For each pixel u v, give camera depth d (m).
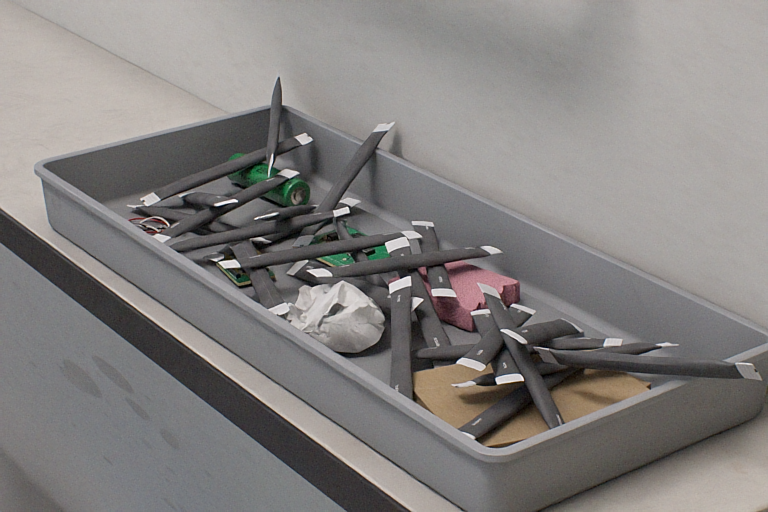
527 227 0.926
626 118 0.872
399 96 1.035
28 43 1.375
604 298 0.887
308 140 1.068
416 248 0.987
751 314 0.832
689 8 0.816
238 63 1.188
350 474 0.772
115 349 1.489
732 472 0.765
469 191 0.966
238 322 0.858
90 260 0.987
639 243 0.887
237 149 1.096
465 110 0.984
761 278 0.820
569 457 0.734
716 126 0.820
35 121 1.205
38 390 1.672
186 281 0.893
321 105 1.112
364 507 0.769
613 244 0.905
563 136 0.917
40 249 1.016
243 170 1.062
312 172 1.087
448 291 0.888
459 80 0.981
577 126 0.905
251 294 0.935
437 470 0.744
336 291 0.864
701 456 0.778
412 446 0.755
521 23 0.923
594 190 0.907
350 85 1.077
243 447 1.328
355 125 1.084
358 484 0.768
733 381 0.784
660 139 0.855
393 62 1.032
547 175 0.936
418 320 0.880
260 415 0.831
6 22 1.431
